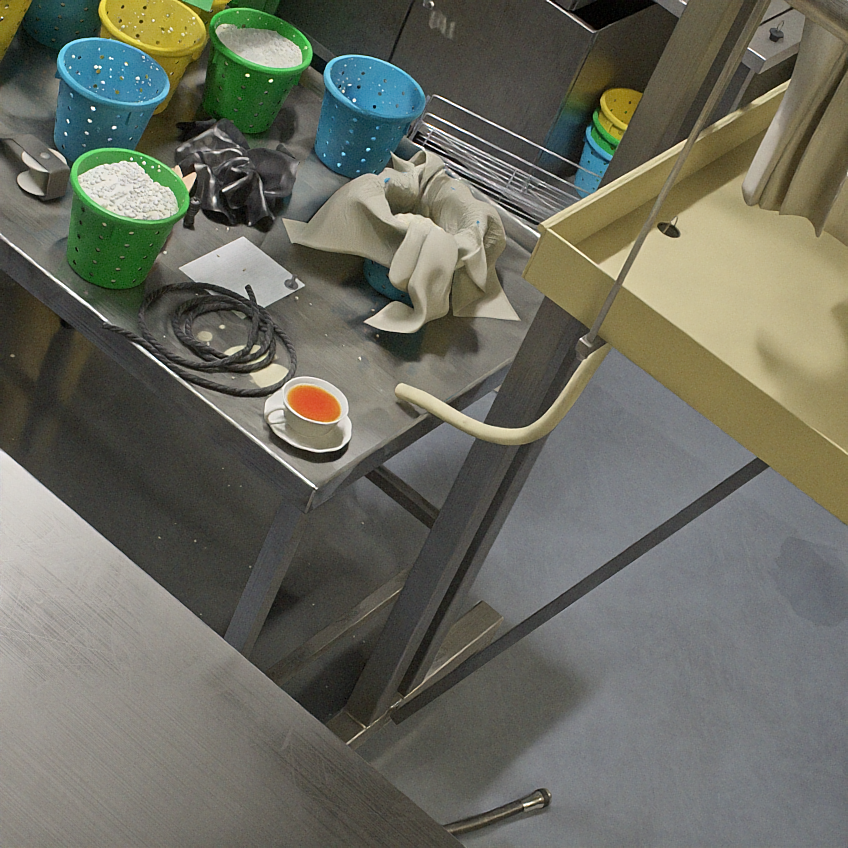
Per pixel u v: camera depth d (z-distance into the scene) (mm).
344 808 1498
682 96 3195
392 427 3532
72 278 3523
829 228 2924
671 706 4563
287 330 3620
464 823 4092
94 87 3938
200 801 1458
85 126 3688
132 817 1428
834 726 4702
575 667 4543
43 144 3758
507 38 5244
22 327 4684
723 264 3136
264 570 3556
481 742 4293
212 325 3561
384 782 1528
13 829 1388
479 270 3679
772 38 4931
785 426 2799
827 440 2772
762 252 3196
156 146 3872
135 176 3496
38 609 1528
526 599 4640
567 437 5094
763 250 3201
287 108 4110
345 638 4363
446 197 3812
